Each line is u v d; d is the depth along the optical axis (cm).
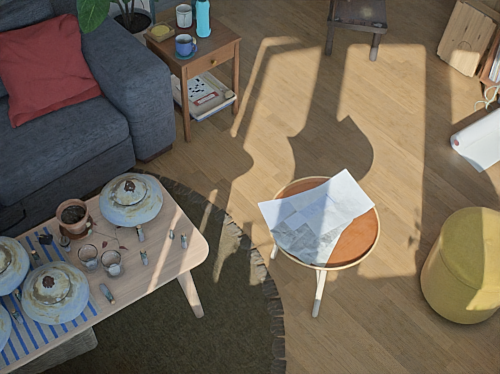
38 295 184.6
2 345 177.2
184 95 286.9
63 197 271.5
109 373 231.6
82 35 277.7
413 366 238.6
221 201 290.3
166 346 240.6
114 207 210.6
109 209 210.6
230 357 238.8
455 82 356.9
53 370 230.6
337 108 336.0
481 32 341.4
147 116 275.1
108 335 242.3
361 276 266.1
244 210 287.4
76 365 232.8
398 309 255.8
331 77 353.3
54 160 251.0
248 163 306.7
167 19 385.3
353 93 345.0
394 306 256.7
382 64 364.0
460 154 317.3
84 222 209.0
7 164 245.6
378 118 332.3
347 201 237.9
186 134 309.1
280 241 223.2
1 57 252.6
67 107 268.0
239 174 301.7
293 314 252.9
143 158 295.5
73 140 256.0
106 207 211.3
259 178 300.6
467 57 355.5
